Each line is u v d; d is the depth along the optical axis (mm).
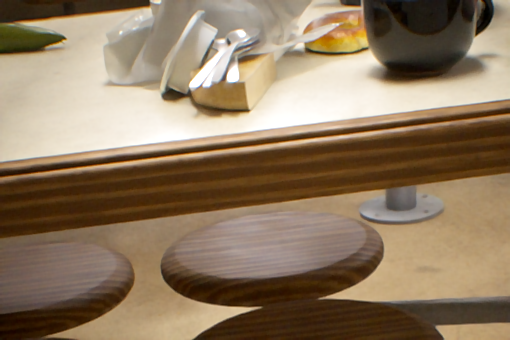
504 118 1105
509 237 2909
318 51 1390
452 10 1197
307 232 1745
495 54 1300
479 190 3234
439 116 1109
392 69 1243
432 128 1099
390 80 1237
